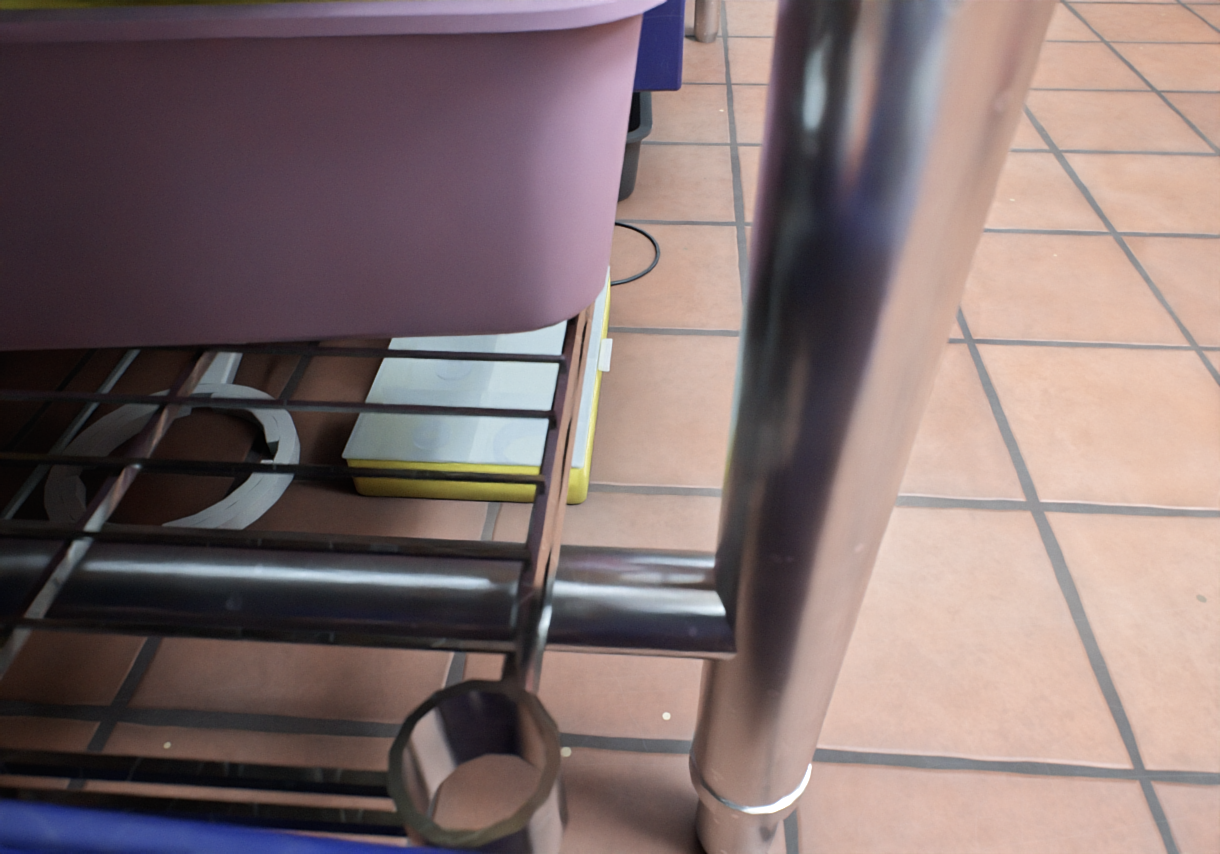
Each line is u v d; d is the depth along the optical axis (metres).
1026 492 0.508
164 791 0.380
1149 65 1.014
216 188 0.221
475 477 0.226
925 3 0.115
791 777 0.282
